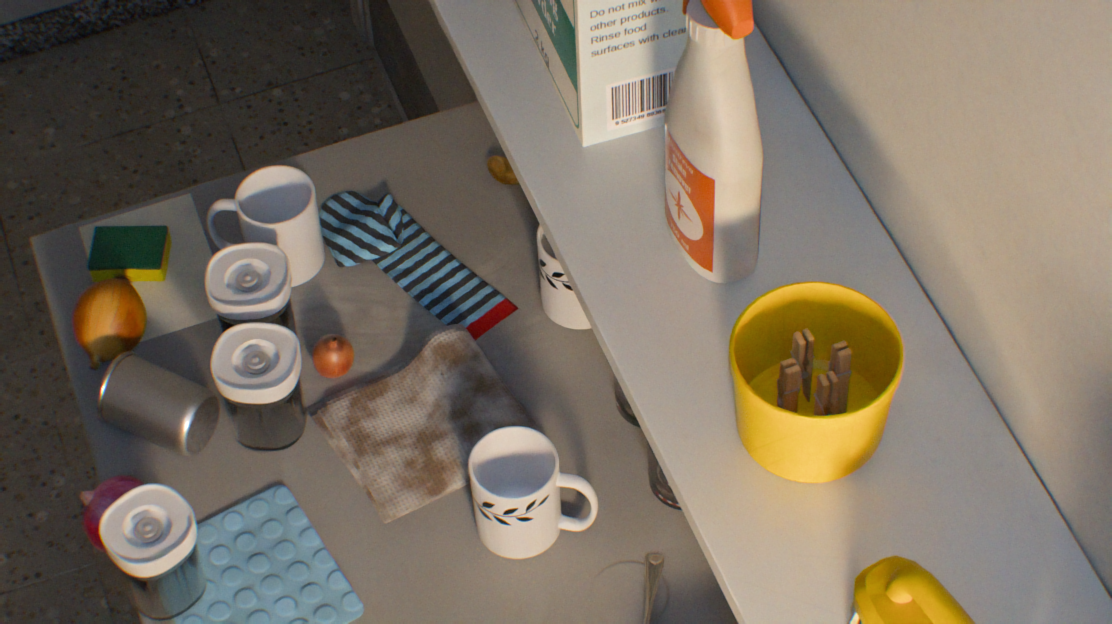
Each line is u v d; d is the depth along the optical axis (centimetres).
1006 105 141.8
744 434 155.2
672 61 171.9
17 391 335.9
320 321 225.4
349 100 372.4
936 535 151.7
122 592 312.4
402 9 341.7
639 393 160.3
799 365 154.9
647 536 207.7
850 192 171.8
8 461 327.5
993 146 145.8
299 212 230.2
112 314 218.0
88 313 218.1
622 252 168.7
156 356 223.3
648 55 170.6
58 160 366.4
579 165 174.5
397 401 217.7
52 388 336.0
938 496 153.7
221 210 235.5
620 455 213.7
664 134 176.3
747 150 155.8
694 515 153.5
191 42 383.0
